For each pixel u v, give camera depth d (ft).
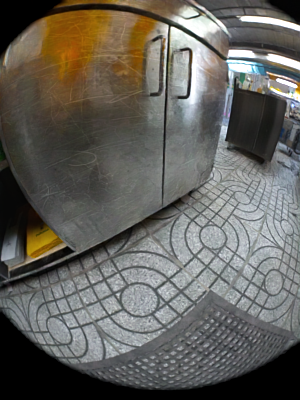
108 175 0.799
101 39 0.260
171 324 0.640
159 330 0.573
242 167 3.465
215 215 1.913
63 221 0.669
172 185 1.404
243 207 2.049
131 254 1.341
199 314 0.711
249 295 0.784
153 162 1.034
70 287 0.780
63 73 0.277
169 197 1.489
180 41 0.503
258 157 4.507
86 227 0.847
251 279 0.961
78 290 0.790
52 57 0.165
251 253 1.279
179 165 1.306
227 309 0.699
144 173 1.026
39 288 0.528
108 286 0.947
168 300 0.889
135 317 0.687
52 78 0.251
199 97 0.981
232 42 4.691
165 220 1.826
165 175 1.229
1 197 0.676
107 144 0.687
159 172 1.147
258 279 0.928
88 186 0.724
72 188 0.642
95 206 0.833
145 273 1.152
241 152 4.713
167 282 1.073
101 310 0.672
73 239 0.789
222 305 0.757
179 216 1.897
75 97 0.407
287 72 3.837
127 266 1.201
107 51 0.340
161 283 1.061
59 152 0.492
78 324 0.401
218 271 1.149
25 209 1.139
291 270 0.814
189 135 1.171
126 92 0.580
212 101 1.135
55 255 0.795
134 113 0.697
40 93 0.251
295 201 2.108
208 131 1.370
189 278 1.110
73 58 0.254
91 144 0.614
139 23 0.272
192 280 1.086
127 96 0.600
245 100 3.218
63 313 0.434
